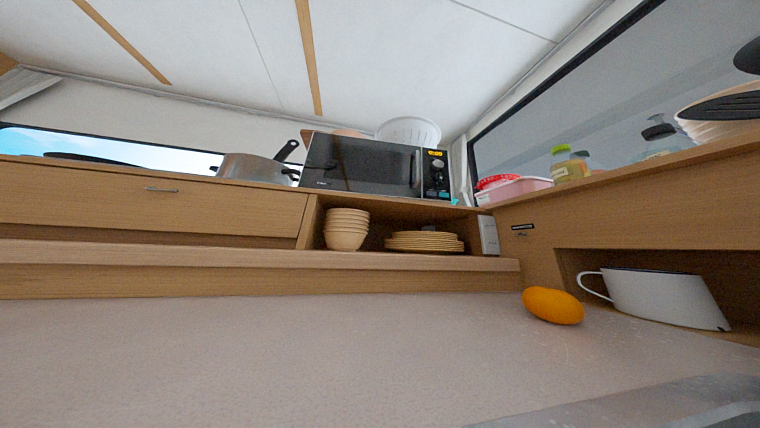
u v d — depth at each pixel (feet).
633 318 0.810
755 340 0.633
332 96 2.947
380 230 2.883
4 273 0.725
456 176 3.397
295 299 0.866
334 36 2.101
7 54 2.490
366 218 1.535
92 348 0.423
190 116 2.949
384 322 0.645
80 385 0.318
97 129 2.545
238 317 0.632
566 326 0.683
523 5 1.768
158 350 0.427
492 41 2.080
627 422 0.286
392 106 3.099
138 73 2.689
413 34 2.047
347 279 1.034
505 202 1.465
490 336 0.574
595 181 0.950
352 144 1.682
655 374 0.420
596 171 1.213
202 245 1.088
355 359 0.426
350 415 0.284
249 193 1.207
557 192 1.133
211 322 0.584
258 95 2.994
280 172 1.721
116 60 2.505
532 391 0.351
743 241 0.620
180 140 2.772
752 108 0.765
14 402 0.281
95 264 0.758
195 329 0.534
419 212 1.817
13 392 0.298
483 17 1.871
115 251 0.785
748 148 0.619
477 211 1.656
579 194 1.080
